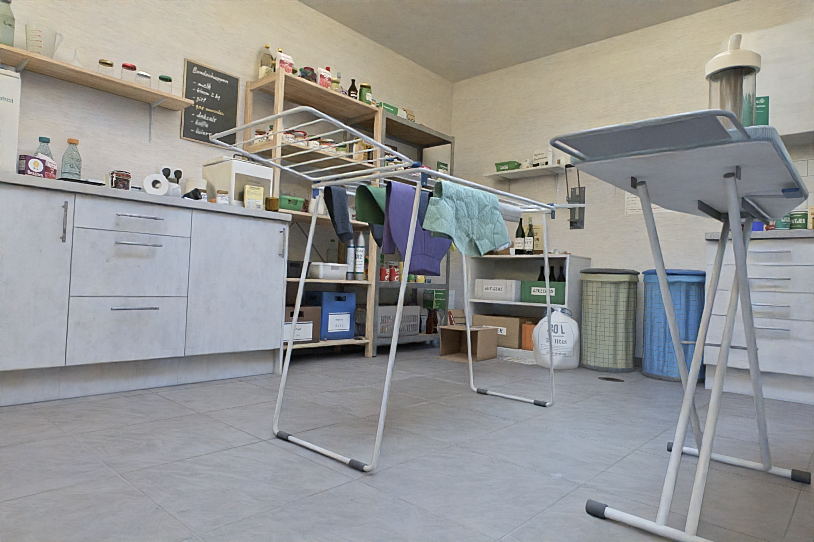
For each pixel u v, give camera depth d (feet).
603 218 12.989
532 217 14.329
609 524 3.975
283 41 11.671
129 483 4.386
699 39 11.710
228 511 3.932
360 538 3.603
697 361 4.549
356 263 11.973
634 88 12.631
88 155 8.774
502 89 15.195
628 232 12.559
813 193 10.176
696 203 5.104
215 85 10.424
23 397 6.732
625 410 7.767
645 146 3.259
